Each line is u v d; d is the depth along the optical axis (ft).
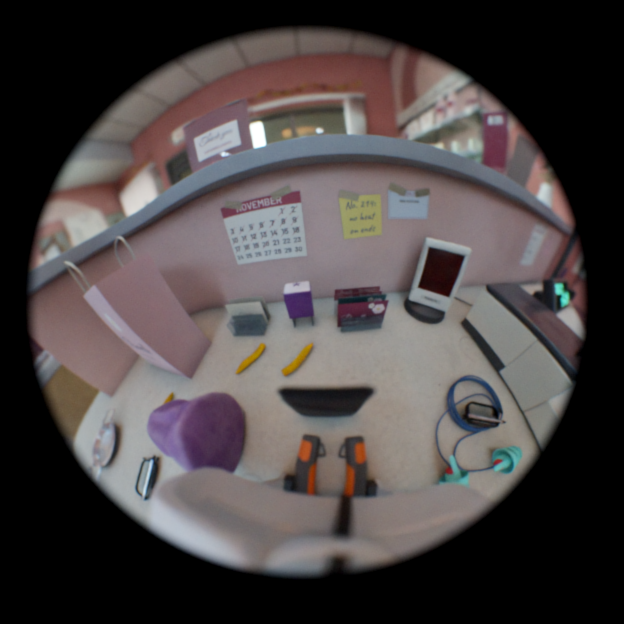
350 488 0.206
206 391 0.565
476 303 0.523
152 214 0.530
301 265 0.920
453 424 0.297
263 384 0.596
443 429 0.300
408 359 0.583
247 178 0.582
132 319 0.360
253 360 0.689
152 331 0.451
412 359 0.577
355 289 0.830
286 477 0.258
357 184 0.597
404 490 0.187
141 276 0.407
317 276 0.969
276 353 0.735
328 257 0.879
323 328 0.839
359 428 0.400
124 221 0.458
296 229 0.770
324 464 0.316
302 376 0.614
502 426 0.181
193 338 0.694
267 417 0.472
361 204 0.661
